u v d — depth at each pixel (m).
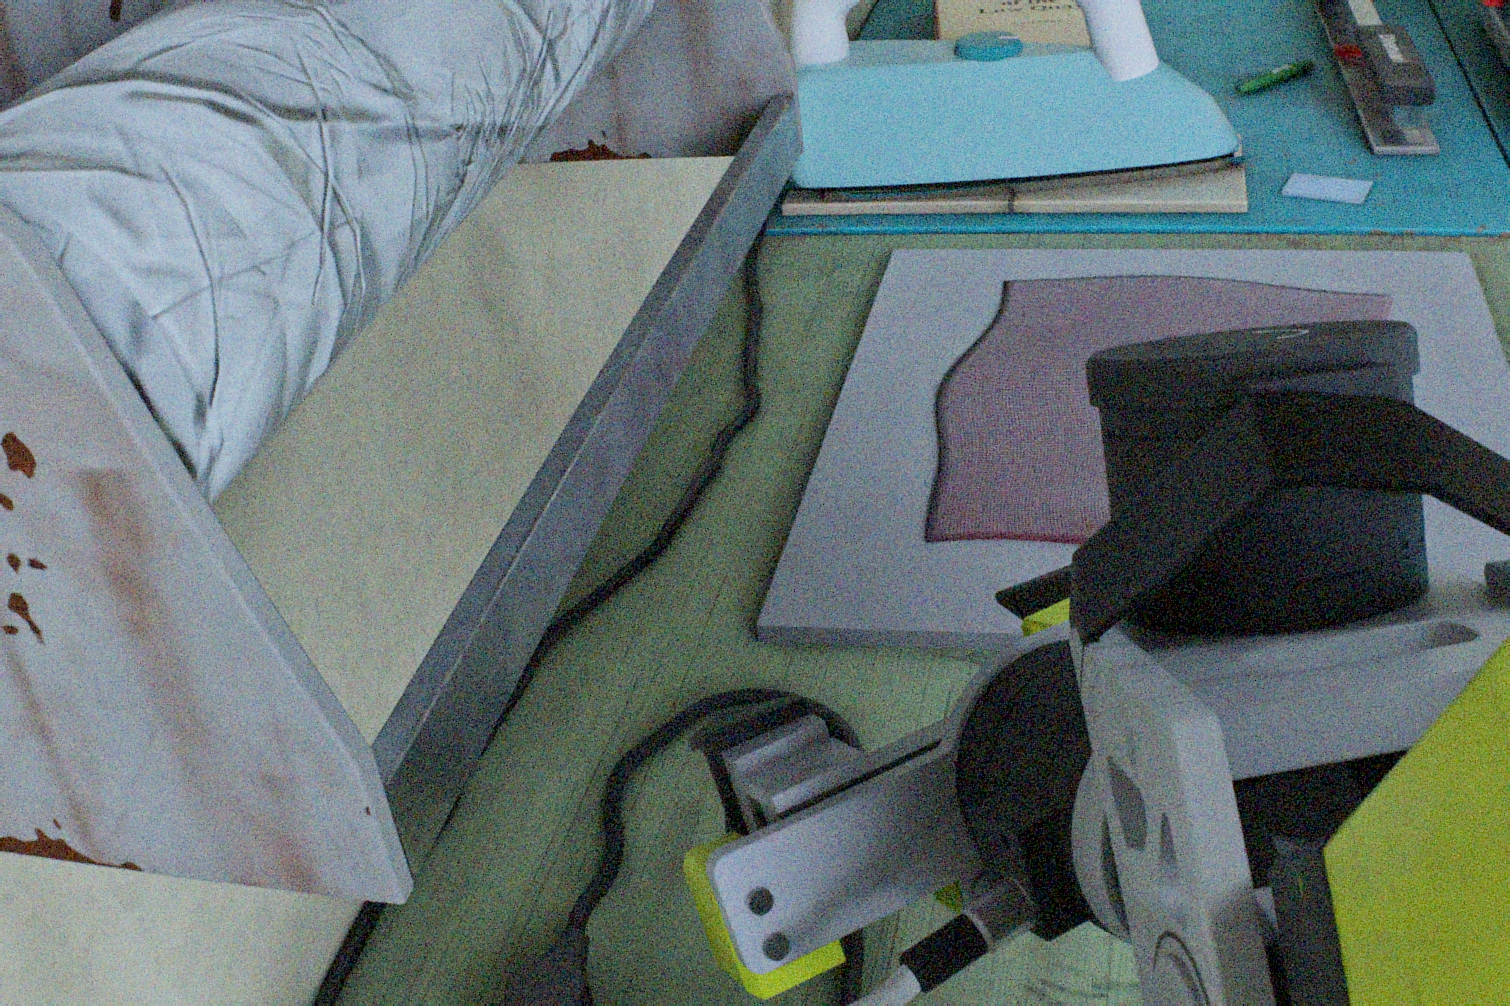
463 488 0.645
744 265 0.999
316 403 0.531
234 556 0.254
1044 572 0.686
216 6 0.327
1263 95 1.175
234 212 0.282
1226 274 0.908
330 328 0.313
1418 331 0.832
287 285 0.292
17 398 0.242
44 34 0.378
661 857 0.577
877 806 0.357
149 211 0.265
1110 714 0.250
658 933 0.546
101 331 0.290
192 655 0.261
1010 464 0.759
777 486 0.781
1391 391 0.256
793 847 0.350
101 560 0.255
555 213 0.735
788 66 0.556
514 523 0.343
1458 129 1.090
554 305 0.736
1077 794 0.317
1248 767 0.232
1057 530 0.708
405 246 0.343
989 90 1.016
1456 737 0.137
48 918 0.393
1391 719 0.232
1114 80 1.015
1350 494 0.257
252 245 0.283
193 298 0.266
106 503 0.249
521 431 0.702
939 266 0.951
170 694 0.267
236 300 0.277
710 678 0.662
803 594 0.691
